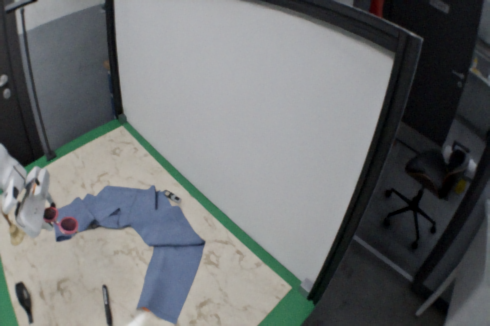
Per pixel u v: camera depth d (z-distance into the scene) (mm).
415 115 2704
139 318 781
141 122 1397
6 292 721
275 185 850
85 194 1125
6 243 869
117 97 1465
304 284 875
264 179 877
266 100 753
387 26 413
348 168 640
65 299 774
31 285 775
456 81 2177
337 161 657
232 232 1060
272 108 749
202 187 1173
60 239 940
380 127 502
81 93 1691
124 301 815
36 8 1174
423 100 2565
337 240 690
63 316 729
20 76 1271
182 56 948
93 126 1878
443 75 2274
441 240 1436
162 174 1255
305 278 904
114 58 1351
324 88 611
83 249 930
